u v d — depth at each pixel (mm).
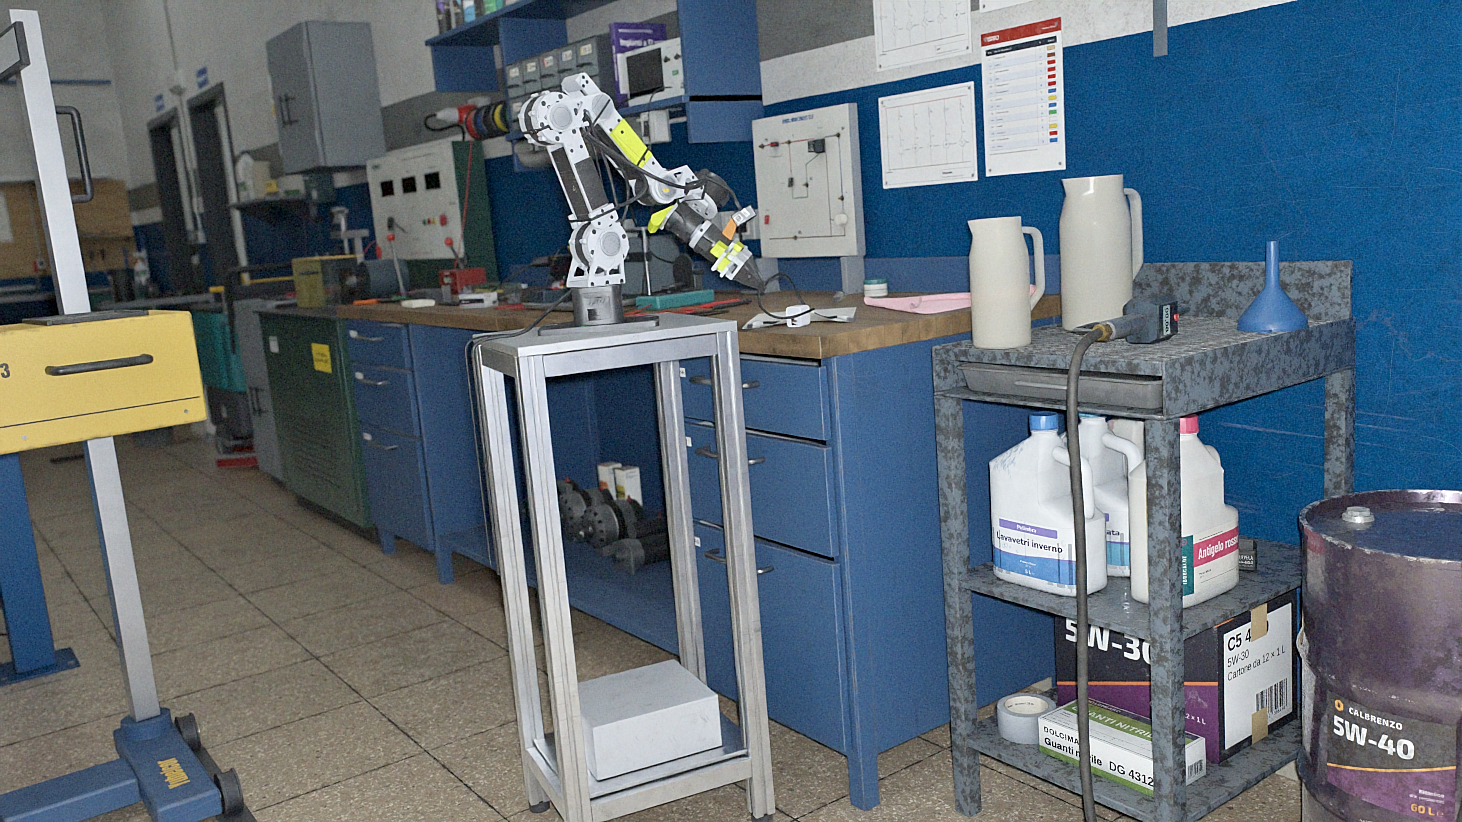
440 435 3752
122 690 3114
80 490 5860
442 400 3745
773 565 2255
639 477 3643
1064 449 1951
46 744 2807
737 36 3058
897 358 2138
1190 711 1984
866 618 2150
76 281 2437
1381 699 1624
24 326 2234
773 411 2174
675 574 2370
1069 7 2319
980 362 1939
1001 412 2319
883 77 2758
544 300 3128
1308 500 2089
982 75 2518
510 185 4410
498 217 4537
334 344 4226
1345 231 1961
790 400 2128
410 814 2322
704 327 1994
